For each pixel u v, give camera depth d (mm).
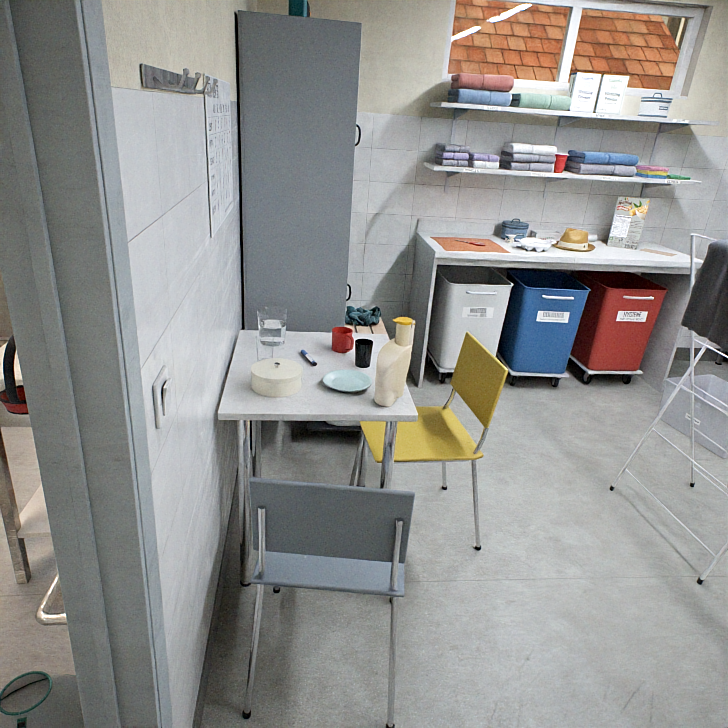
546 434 3261
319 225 2468
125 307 793
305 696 1710
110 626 973
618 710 1747
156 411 997
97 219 706
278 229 2457
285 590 2074
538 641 1951
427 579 2171
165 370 1039
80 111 657
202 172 1460
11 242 707
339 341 2200
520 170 3483
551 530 2488
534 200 3857
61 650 1800
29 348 763
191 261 1325
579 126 3694
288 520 1392
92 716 1054
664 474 2967
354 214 3767
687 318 2307
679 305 3732
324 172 2382
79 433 820
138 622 976
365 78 3448
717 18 3529
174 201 1132
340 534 1407
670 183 3582
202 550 1589
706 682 1861
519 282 3582
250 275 2525
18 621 1887
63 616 1133
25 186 672
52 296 726
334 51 2208
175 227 1144
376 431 2244
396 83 3477
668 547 2445
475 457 2153
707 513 2687
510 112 3563
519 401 3627
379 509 1353
